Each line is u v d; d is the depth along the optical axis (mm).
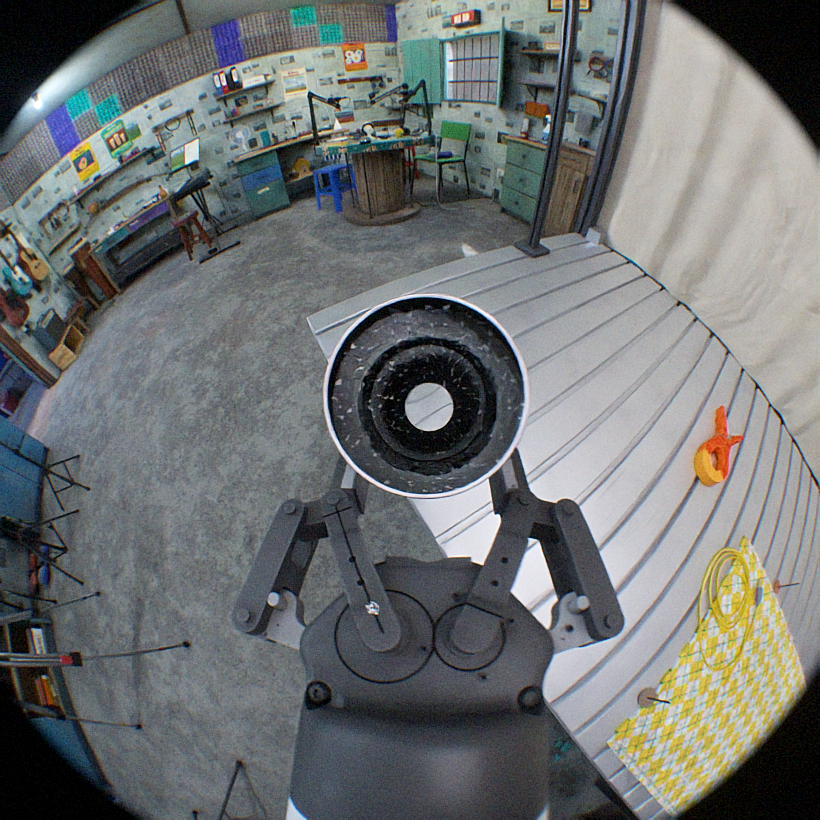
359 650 68
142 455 1133
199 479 1064
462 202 2404
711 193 251
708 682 113
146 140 1375
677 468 272
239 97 1602
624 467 283
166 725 447
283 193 2474
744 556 184
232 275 1930
